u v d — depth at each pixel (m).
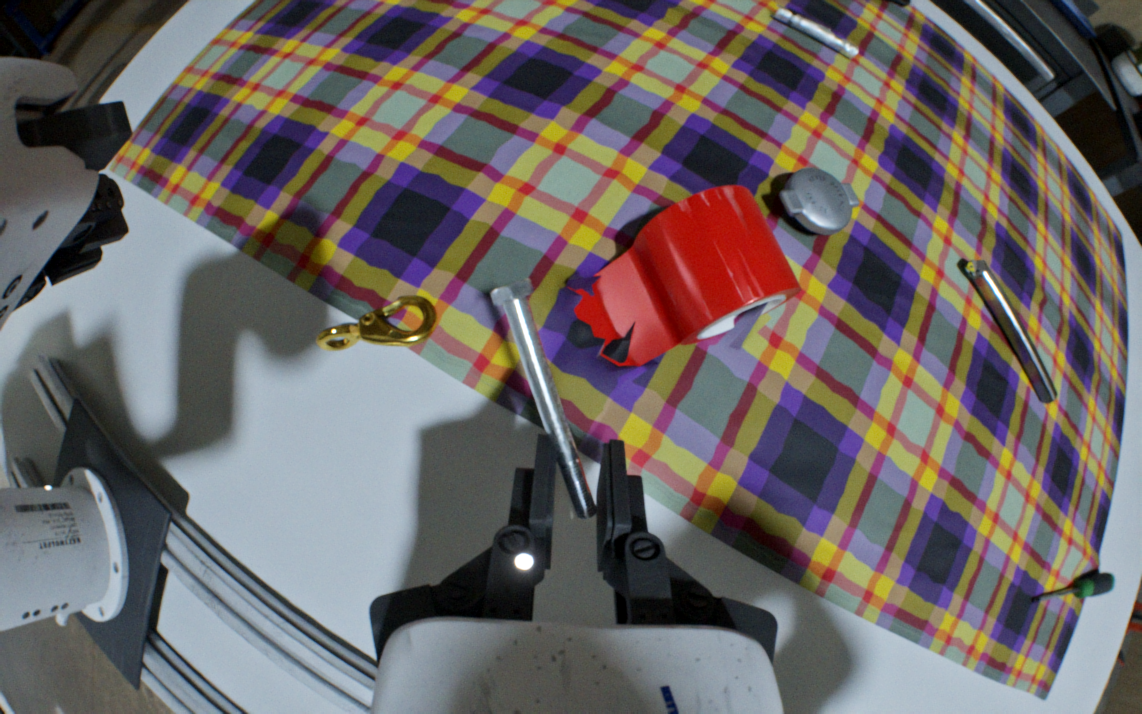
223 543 0.257
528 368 0.149
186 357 0.256
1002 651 0.373
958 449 0.366
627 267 0.295
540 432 0.305
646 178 0.326
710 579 0.319
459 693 0.089
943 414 0.364
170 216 0.250
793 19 0.354
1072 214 0.451
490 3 0.311
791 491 0.332
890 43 0.399
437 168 0.298
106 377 0.234
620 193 0.322
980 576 0.367
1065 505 0.401
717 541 0.322
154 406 0.247
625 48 0.331
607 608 0.306
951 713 0.358
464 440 0.296
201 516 0.254
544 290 0.307
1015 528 0.379
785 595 0.329
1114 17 0.375
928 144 0.389
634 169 0.325
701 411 0.323
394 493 0.285
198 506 0.254
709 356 0.325
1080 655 0.410
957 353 0.372
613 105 0.325
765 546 0.327
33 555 0.110
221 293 0.263
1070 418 0.409
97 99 0.719
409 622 0.114
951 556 0.360
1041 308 0.407
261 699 0.254
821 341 0.344
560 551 0.303
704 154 0.336
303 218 0.278
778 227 0.340
